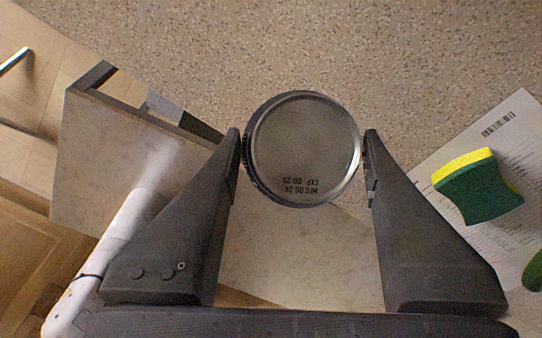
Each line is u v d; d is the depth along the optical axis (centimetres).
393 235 12.6
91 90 67.3
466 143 40.8
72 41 133.0
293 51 36.2
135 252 12.2
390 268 12.3
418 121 39.8
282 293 98.8
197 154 70.7
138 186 77.8
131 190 78.8
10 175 181.4
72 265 169.8
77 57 136.9
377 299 96.3
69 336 54.3
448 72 36.0
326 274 91.4
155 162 73.0
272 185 16.7
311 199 16.8
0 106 154.9
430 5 32.3
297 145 16.8
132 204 74.0
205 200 13.9
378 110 39.4
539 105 37.1
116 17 35.7
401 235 12.5
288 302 101.4
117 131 69.0
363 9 33.1
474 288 11.0
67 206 84.3
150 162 73.2
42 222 173.4
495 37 33.5
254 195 76.3
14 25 131.3
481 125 39.2
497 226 48.5
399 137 41.3
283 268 91.5
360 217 50.1
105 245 65.8
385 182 14.4
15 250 159.5
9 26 131.7
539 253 49.4
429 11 32.6
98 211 84.3
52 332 53.6
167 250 12.2
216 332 9.7
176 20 35.3
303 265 90.0
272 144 16.8
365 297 96.2
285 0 33.2
